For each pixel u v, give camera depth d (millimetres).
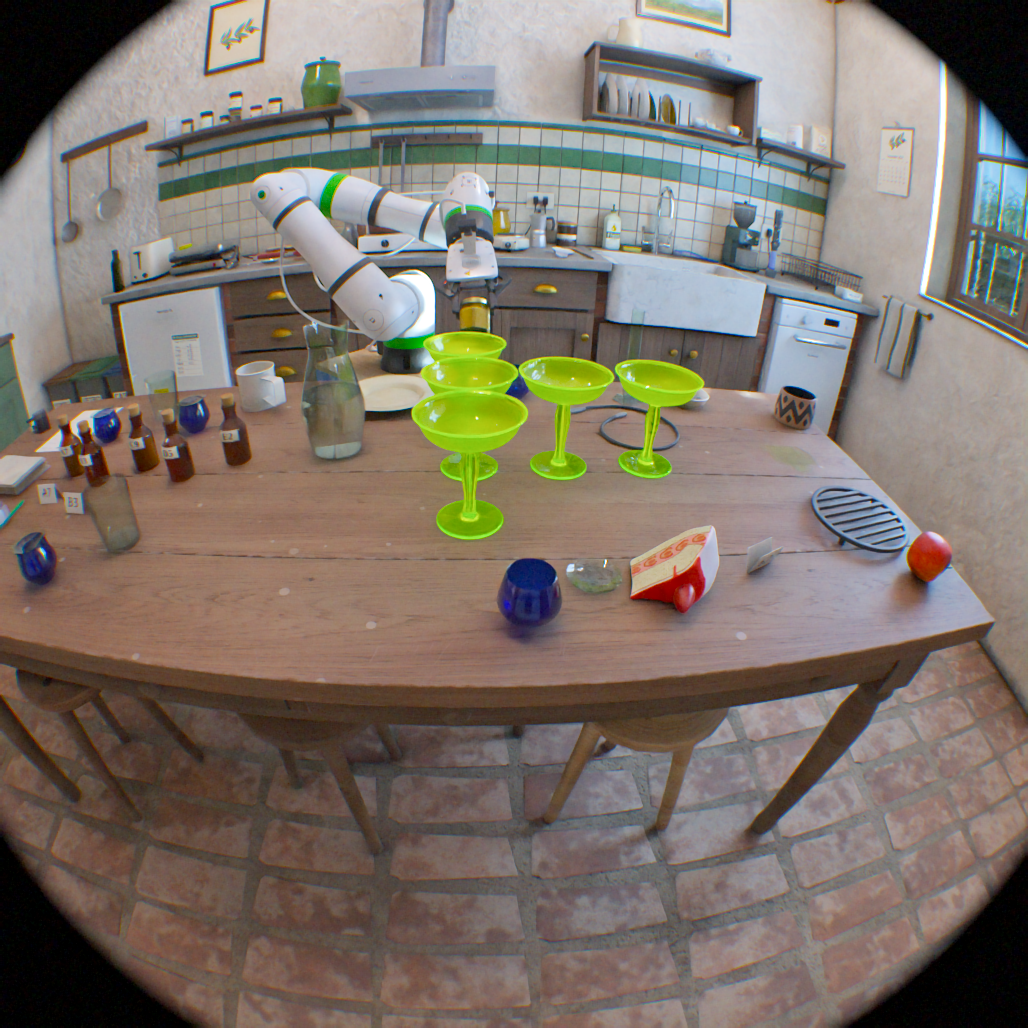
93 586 536
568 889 925
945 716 1228
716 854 979
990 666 1373
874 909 778
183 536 640
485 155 2178
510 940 821
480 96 1765
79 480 745
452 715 545
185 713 1199
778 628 555
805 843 972
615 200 2334
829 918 789
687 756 888
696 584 570
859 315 2128
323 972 708
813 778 847
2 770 847
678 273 1967
